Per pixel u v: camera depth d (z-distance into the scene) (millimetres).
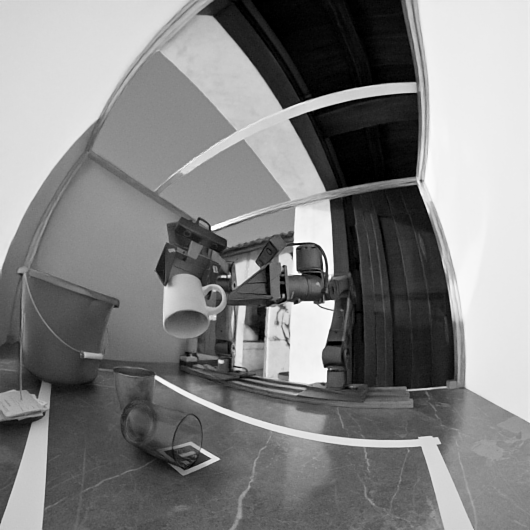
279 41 605
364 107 925
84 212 441
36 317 121
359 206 1407
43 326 134
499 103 98
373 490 121
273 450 227
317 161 1209
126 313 646
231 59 505
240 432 277
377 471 158
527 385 139
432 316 1009
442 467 122
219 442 228
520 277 201
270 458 204
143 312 732
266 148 1180
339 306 668
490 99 111
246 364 4548
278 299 370
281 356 3455
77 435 75
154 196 775
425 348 969
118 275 625
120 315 616
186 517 56
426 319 1018
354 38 499
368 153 1704
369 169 1923
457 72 136
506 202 206
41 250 253
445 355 909
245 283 336
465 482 74
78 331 219
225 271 684
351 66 751
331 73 909
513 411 153
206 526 54
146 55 139
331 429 308
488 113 140
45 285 146
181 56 388
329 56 753
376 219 1311
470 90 143
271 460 198
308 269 419
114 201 583
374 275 1213
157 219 828
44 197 191
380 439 247
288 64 688
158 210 831
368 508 91
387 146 1575
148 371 255
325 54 738
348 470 171
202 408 358
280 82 648
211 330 4061
